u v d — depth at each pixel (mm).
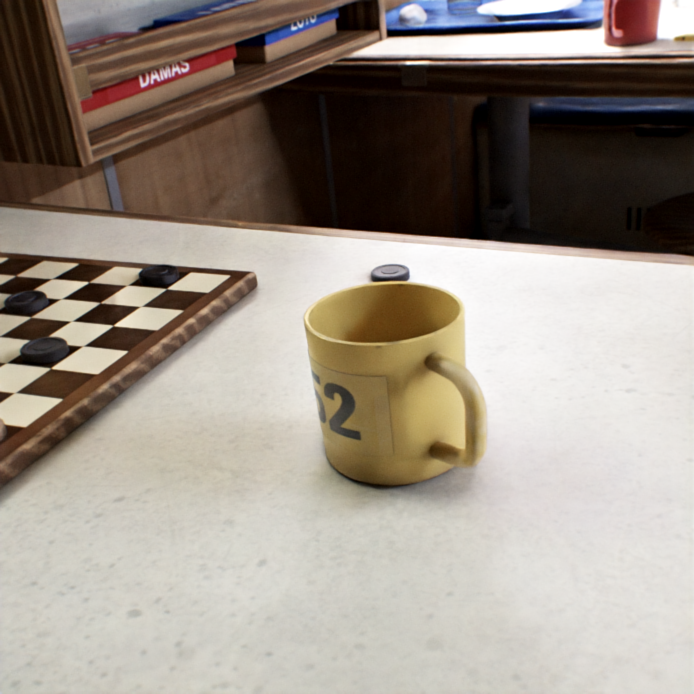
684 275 745
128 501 540
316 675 414
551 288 745
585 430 564
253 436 589
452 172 2528
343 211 2064
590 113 2445
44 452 589
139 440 597
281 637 436
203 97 1229
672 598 438
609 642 418
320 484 538
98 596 472
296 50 1463
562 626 428
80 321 729
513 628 429
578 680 401
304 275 811
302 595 459
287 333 714
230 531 507
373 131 2130
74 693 419
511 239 1993
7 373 662
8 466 564
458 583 457
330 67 1665
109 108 1134
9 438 584
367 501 520
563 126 2483
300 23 1457
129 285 785
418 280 781
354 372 497
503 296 739
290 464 558
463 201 2621
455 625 433
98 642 444
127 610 461
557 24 1695
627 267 768
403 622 437
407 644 425
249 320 740
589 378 617
